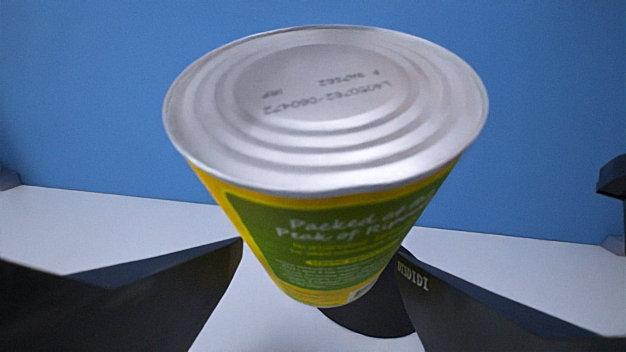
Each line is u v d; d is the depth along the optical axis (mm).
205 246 76
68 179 526
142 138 483
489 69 414
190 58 420
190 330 65
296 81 54
